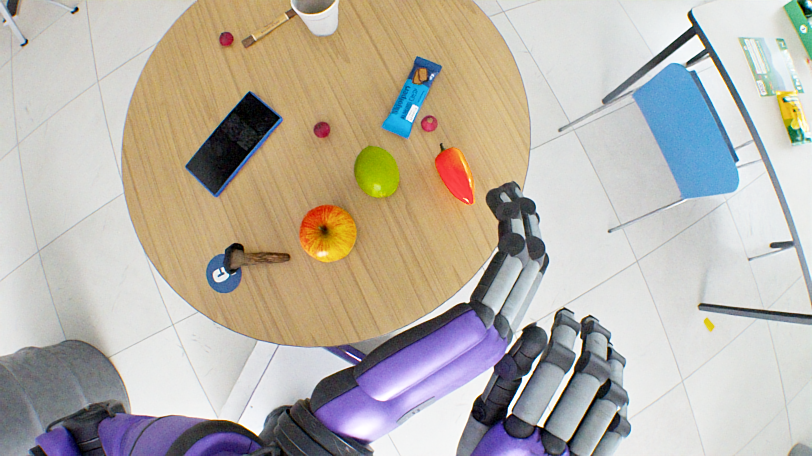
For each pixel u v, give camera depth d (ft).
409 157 1.835
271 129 1.792
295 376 4.148
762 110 3.078
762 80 3.095
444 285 1.792
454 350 0.955
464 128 1.859
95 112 5.211
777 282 5.458
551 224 5.351
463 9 1.917
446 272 1.797
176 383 4.935
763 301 5.415
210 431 1.088
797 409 5.279
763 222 5.535
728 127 5.647
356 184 1.814
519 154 1.859
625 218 5.409
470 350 1.016
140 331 4.972
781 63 3.139
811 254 2.979
